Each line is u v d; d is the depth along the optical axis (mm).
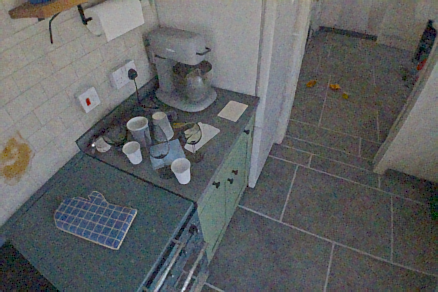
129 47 1111
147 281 649
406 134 1606
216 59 1237
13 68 671
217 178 1049
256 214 1751
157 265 683
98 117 1066
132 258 677
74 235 731
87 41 895
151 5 1151
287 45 1426
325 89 2924
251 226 1685
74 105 931
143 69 1248
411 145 1637
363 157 2095
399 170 1825
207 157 963
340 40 4093
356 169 2000
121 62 1095
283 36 1237
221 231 1481
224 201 1335
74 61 871
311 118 2523
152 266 659
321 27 4391
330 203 1780
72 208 776
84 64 917
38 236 727
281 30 1151
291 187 1909
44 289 631
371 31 4014
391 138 1740
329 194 1838
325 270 1433
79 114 966
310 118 2524
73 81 894
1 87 653
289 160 2114
